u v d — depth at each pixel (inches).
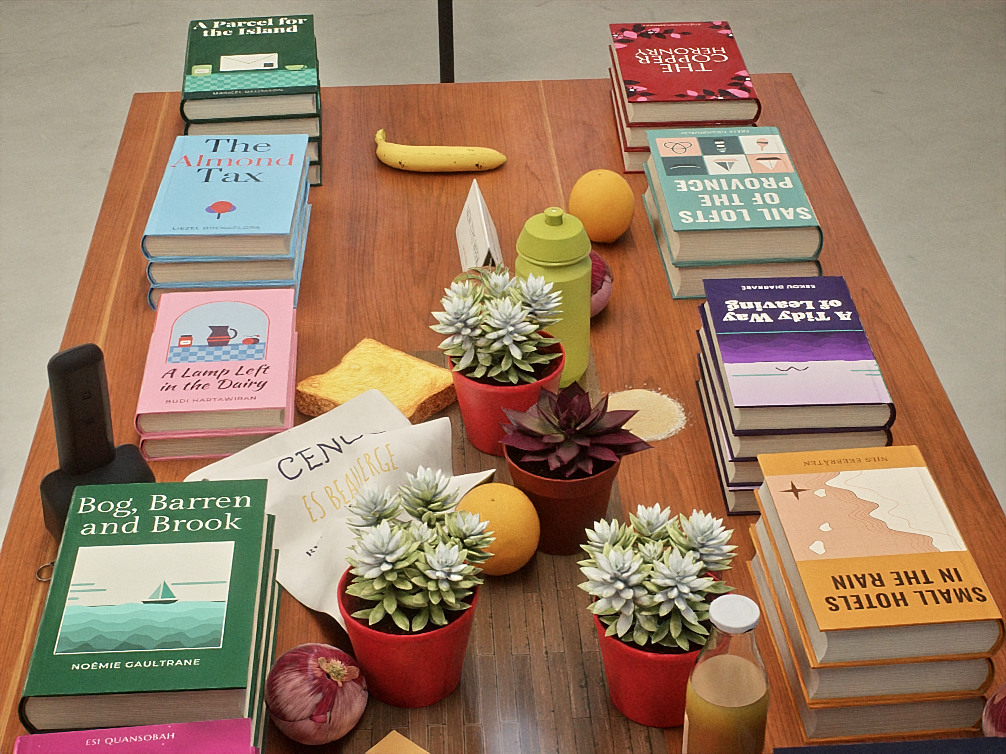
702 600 52.23
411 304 72.95
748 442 59.19
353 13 179.39
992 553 58.92
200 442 63.61
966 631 49.73
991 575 57.96
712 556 50.20
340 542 57.26
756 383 59.28
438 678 52.14
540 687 53.53
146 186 82.22
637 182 82.11
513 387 61.12
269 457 63.07
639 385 67.68
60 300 131.52
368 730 52.06
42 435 65.21
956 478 62.47
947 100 160.22
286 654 51.21
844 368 60.01
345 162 84.15
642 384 67.73
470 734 51.88
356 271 75.31
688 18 177.44
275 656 54.97
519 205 80.28
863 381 59.32
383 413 63.63
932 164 149.31
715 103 81.22
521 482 57.24
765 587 56.94
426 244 77.26
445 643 51.10
